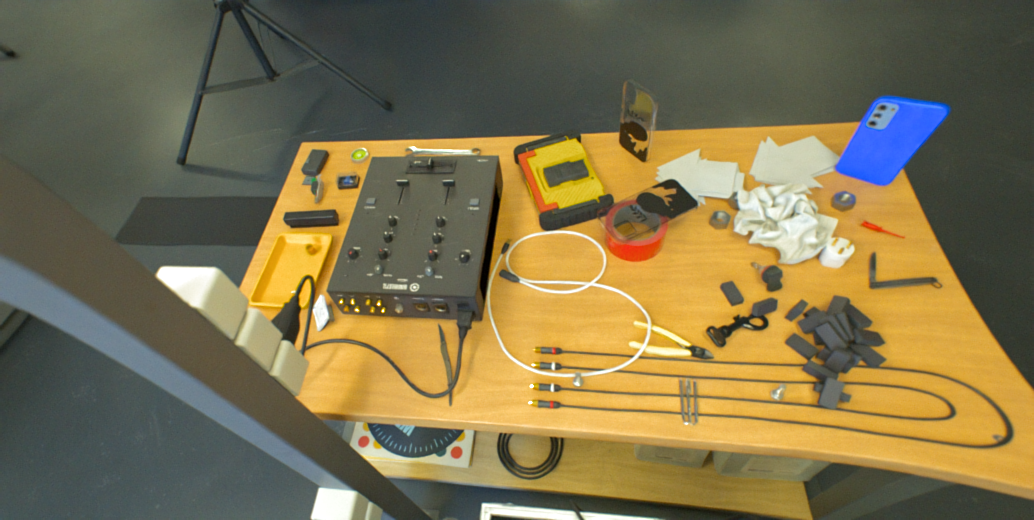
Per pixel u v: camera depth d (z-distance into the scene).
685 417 0.804
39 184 0.405
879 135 0.916
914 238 0.912
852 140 0.947
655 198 0.966
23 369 2.008
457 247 0.936
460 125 2.398
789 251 0.930
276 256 1.096
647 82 2.362
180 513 1.620
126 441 1.780
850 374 0.804
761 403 0.799
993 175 1.842
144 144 2.670
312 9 3.158
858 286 0.878
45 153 2.732
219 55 3.029
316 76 2.776
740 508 1.205
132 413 1.834
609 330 0.900
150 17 3.378
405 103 2.545
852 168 0.983
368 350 0.950
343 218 1.139
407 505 1.229
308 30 3.036
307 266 1.076
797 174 1.013
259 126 2.614
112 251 0.460
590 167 1.081
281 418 0.714
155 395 1.859
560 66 2.518
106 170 2.598
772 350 0.840
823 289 0.884
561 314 0.930
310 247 1.075
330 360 0.951
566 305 0.939
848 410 0.773
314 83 2.744
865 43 2.275
